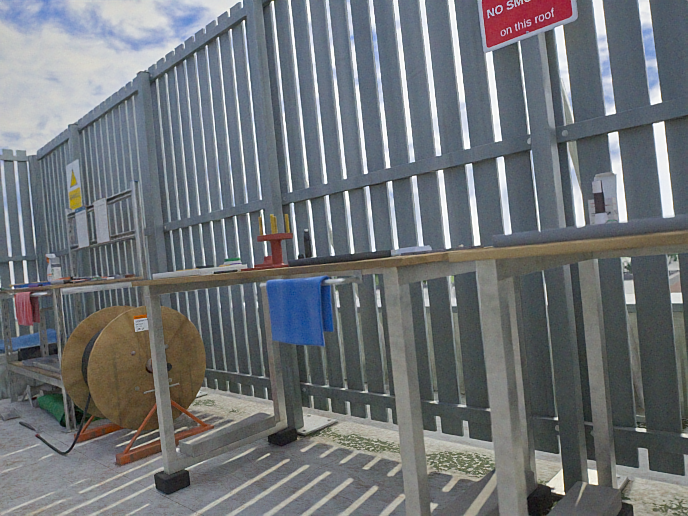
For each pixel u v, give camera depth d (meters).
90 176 4.162
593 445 1.571
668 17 1.354
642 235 0.747
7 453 2.509
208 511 1.715
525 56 1.545
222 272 1.654
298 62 2.367
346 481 1.849
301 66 2.355
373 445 2.177
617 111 1.461
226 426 2.149
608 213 1.255
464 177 1.820
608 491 1.275
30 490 2.019
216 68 2.824
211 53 2.848
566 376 1.527
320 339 1.149
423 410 1.976
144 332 2.455
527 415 1.506
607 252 1.313
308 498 1.744
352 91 2.153
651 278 1.431
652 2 1.377
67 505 1.852
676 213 1.377
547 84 1.535
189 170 3.088
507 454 0.950
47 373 3.003
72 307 4.669
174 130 3.181
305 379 2.486
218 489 1.884
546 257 1.116
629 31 1.423
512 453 0.943
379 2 2.022
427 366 1.986
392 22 1.986
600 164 1.504
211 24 2.831
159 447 2.351
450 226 1.873
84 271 4.170
